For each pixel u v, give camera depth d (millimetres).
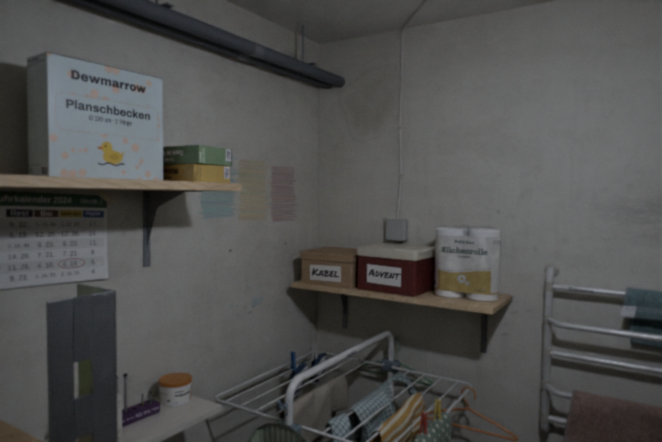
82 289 274
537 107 1611
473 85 1719
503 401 1706
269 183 1816
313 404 1562
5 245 1072
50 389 233
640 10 1451
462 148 1749
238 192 1681
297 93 1938
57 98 1010
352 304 2015
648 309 1404
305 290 2035
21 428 1118
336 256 1778
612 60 1494
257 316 1788
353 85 1974
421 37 1814
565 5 1556
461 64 1739
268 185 1812
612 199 1508
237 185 1285
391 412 1505
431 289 1725
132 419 1251
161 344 1435
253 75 1721
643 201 1465
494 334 1714
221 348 1641
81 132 1052
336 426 1344
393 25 1815
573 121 1557
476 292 1568
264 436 1353
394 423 1378
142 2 1194
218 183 1228
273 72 1811
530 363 1654
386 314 1934
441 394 1825
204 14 1524
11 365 1095
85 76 1054
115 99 1111
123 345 1330
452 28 1751
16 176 836
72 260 1197
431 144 1809
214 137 1578
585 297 1558
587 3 1523
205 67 1536
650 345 1442
